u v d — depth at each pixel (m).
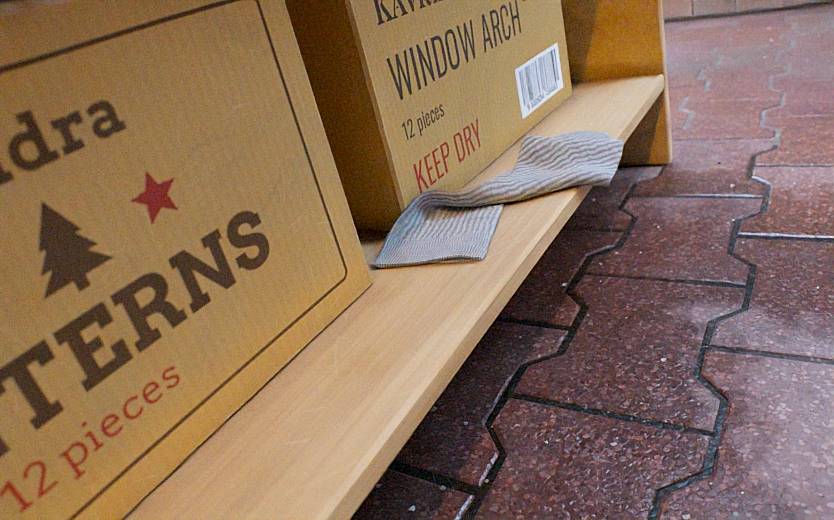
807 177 0.721
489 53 0.613
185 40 0.312
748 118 0.936
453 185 0.577
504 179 0.534
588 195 0.823
